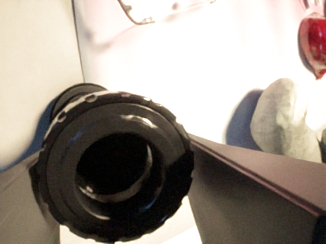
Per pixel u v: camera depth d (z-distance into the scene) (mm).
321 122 277
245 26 197
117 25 151
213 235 65
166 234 192
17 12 121
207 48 183
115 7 148
